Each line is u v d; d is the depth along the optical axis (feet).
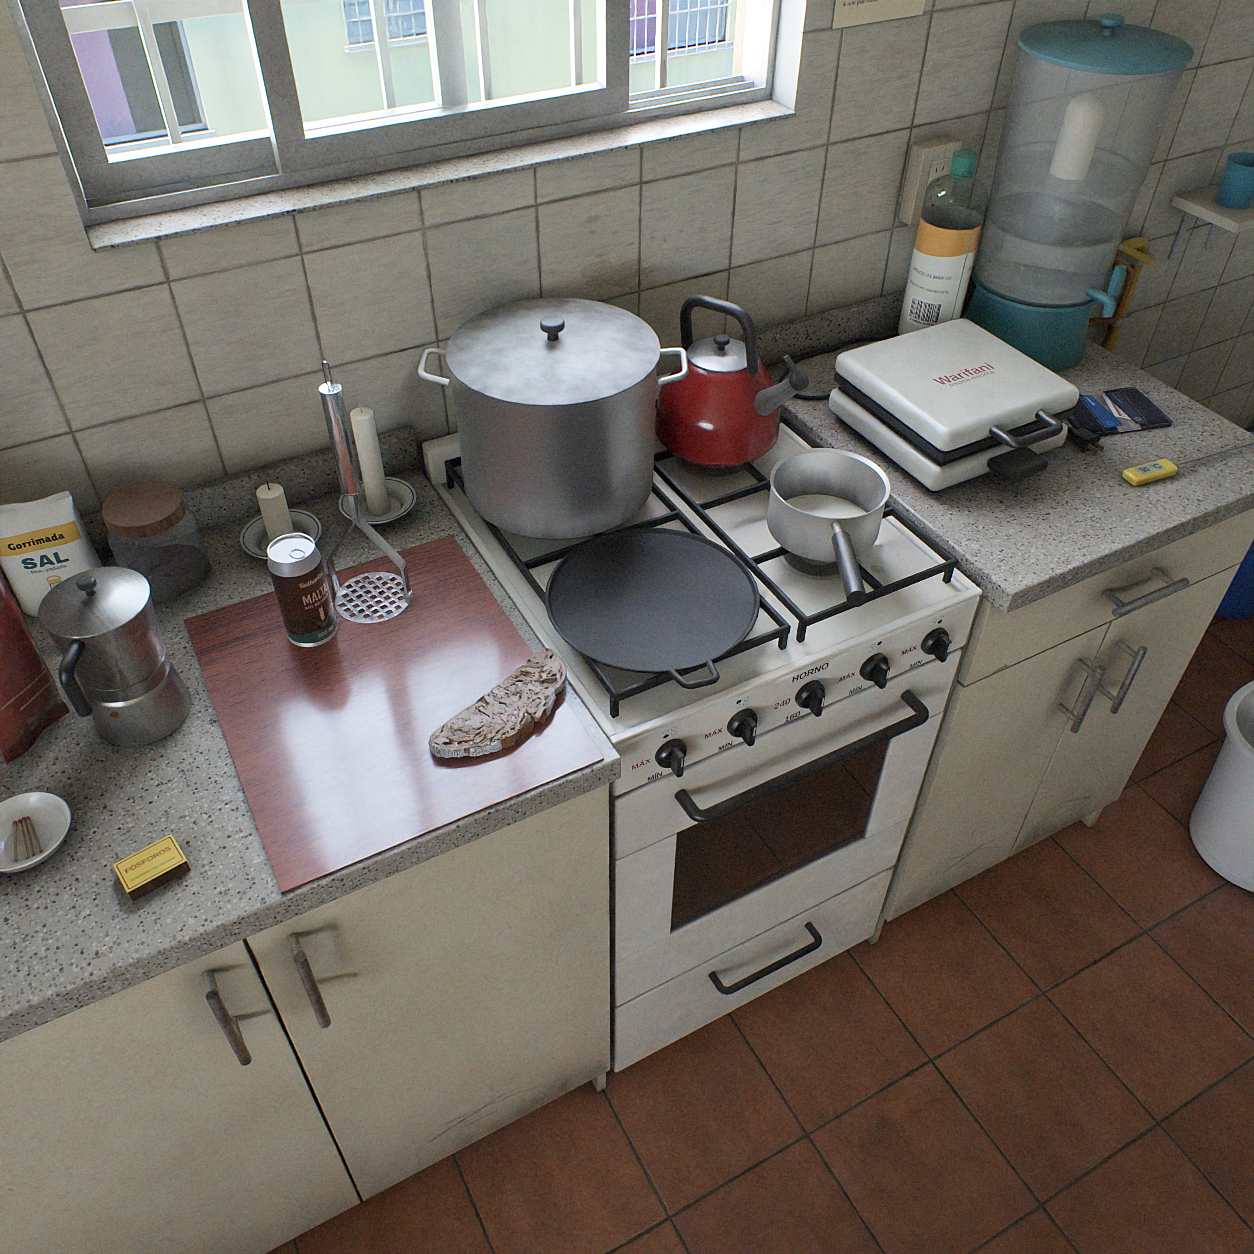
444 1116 4.849
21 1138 3.465
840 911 5.702
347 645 4.016
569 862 4.044
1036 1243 5.168
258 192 4.037
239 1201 4.414
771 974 5.775
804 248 5.246
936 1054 5.844
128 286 3.848
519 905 4.060
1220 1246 5.162
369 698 3.820
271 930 3.431
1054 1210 5.275
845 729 4.510
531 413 3.976
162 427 4.230
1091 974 6.191
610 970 4.930
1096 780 6.288
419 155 4.243
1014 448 4.743
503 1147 5.482
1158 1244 5.167
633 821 4.143
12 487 4.089
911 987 6.128
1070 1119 5.594
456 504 4.804
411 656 3.975
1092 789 6.350
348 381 4.498
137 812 3.468
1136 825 6.954
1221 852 6.569
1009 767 5.537
